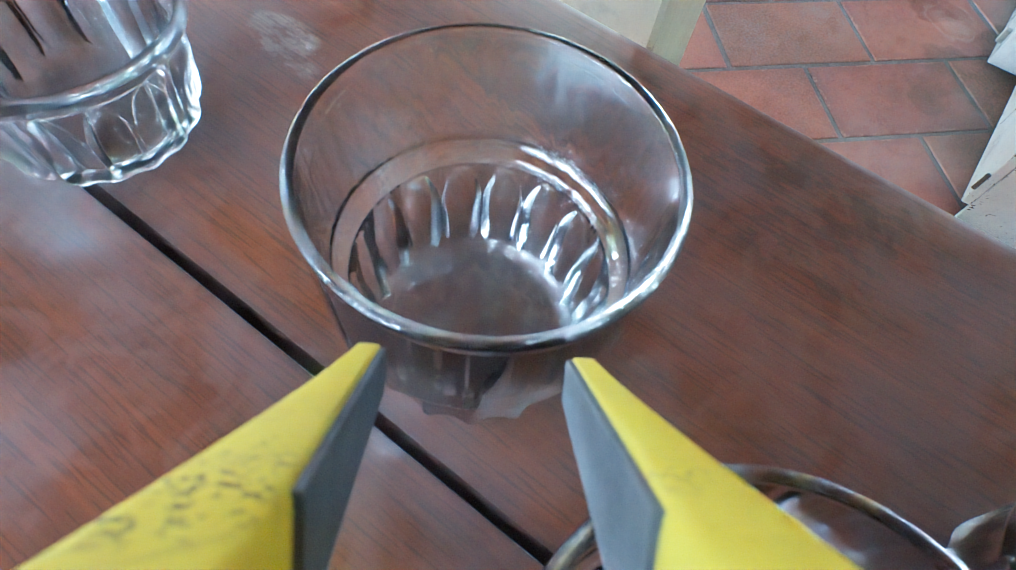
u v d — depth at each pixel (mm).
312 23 277
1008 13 1654
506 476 187
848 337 221
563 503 185
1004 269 241
